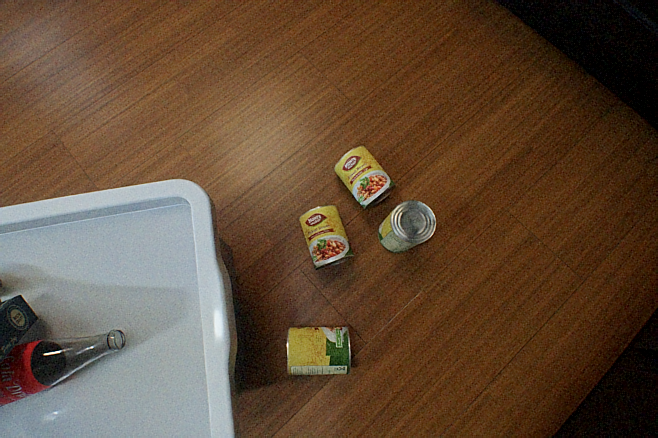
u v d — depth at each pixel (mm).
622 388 385
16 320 311
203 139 634
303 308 555
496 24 707
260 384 525
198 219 354
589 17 537
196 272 363
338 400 520
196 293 358
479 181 616
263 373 529
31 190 605
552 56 688
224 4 716
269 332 545
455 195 608
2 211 355
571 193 611
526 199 607
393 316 553
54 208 356
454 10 716
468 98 661
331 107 654
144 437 324
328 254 503
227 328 328
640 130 646
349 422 512
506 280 569
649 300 562
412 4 719
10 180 610
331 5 717
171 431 325
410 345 541
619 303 561
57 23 701
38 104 651
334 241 508
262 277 567
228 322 332
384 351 538
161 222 378
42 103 651
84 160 621
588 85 670
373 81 670
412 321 551
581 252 583
